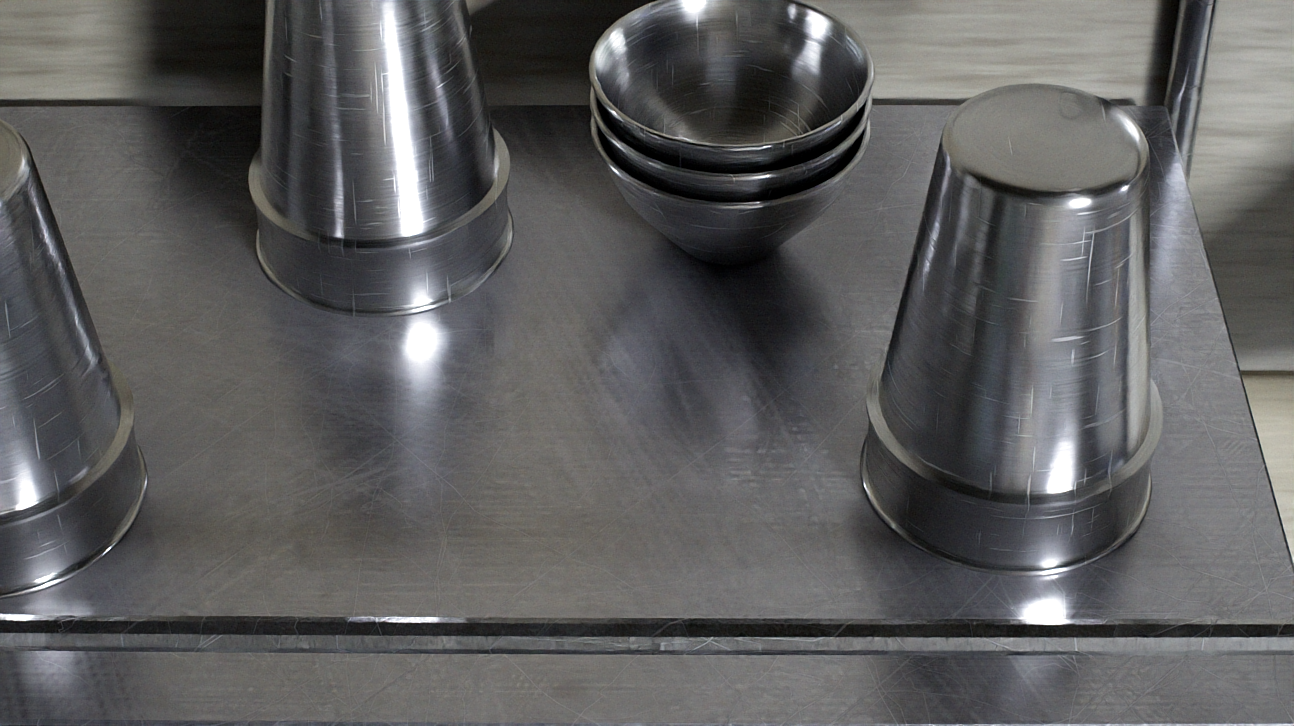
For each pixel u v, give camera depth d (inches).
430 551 23.94
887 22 29.65
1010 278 21.89
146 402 25.69
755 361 26.11
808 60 27.40
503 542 24.03
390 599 23.44
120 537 24.04
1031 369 22.33
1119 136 22.04
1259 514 24.22
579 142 29.25
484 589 23.53
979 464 23.01
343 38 24.96
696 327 26.55
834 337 26.40
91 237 27.91
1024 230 21.60
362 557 23.88
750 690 22.50
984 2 29.45
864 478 24.58
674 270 27.33
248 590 23.55
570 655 22.86
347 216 26.07
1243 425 25.24
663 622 21.12
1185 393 25.64
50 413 22.80
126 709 22.38
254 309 26.87
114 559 23.89
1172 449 24.97
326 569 23.76
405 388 25.82
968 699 22.39
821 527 24.15
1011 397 22.52
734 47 27.70
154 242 27.82
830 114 27.02
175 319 26.75
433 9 25.18
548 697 22.46
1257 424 33.67
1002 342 22.25
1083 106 22.42
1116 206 21.61
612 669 22.72
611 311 26.78
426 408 25.57
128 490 24.13
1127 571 23.63
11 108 29.94
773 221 25.99
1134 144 21.97
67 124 29.66
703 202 25.66
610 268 27.37
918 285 22.84
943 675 22.62
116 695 22.52
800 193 25.75
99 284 27.24
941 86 30.23
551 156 29.03
